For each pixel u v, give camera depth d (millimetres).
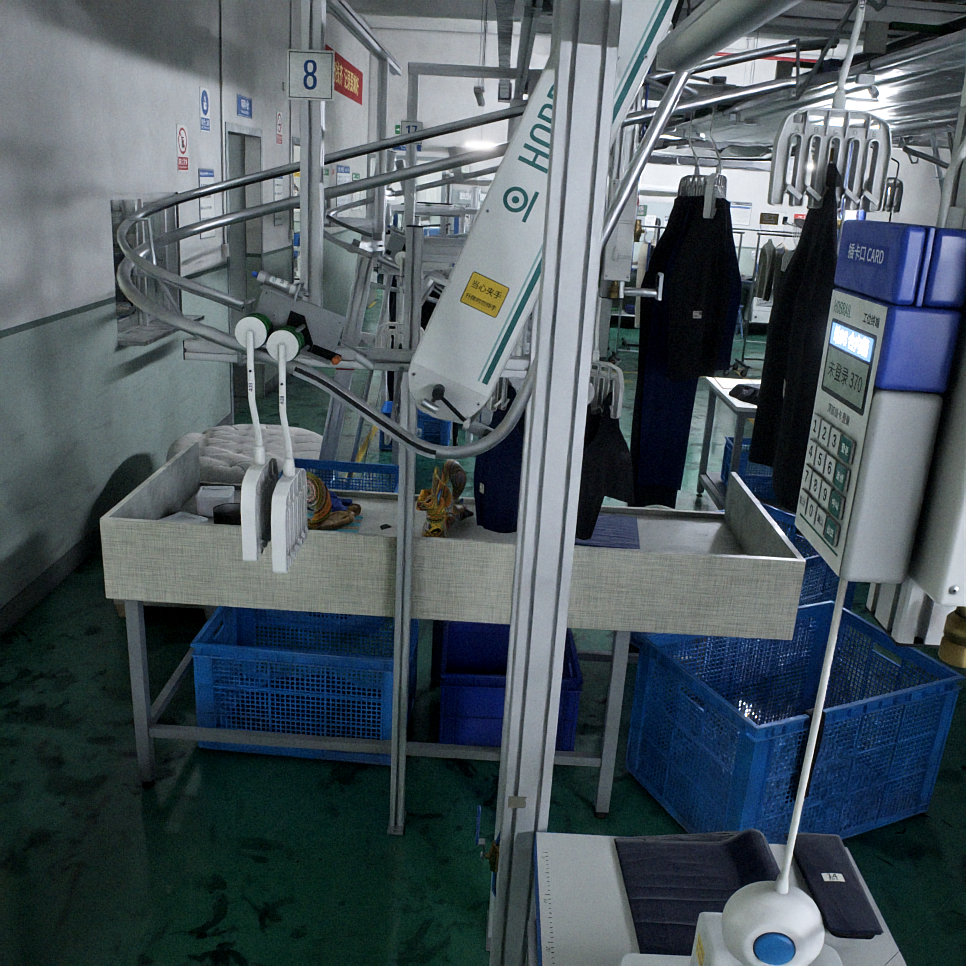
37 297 3819
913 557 587
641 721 2935
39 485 3944
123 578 2575
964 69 1865
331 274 10646
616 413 2802
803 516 654
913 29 1908
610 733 2719
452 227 13040
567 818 2810
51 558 4095
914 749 2769
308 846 2627
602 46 1234
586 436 2865
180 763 2961
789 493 1594
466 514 3126
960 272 518
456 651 3373
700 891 1465
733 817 2555
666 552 2513
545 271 1318
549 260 1313
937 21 2107
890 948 1374
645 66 1527
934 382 538
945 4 2095
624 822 2805
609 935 1381
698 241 3444
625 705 3454
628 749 3026
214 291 1620
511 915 1674
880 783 2744
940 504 555
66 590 4113
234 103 6415
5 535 3677
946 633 584
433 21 11589
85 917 2313
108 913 2332
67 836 2596
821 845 1577
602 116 1251
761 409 1758
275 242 7887
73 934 2257
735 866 1516
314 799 2831
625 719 3361
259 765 2978
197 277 5887
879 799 2934
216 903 2393
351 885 2489
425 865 2581
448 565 2535
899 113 2822
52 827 2627
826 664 652
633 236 2417
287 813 2760
